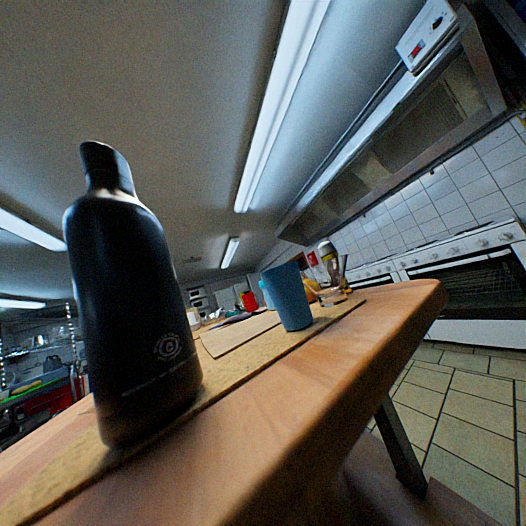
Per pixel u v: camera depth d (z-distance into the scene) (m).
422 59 0.801
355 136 1.191
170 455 0.080
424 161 1.311
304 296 0.205
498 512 0.444
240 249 3.315
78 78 0.641
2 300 1.903
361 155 1.474
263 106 0.913
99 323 0.095
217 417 0.096
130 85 0.706
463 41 0.748
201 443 0.081
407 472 0.303
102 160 0.134
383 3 0.736
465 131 1.104
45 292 2.190
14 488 0.100
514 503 0.448
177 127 0.914
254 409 0.092
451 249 0.987
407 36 0.818
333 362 0.110
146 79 0.705
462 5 0.697
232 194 1.618
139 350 0.097
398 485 0.314
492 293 1.082
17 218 1.040
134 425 0.087
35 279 1.826
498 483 0.491
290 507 0.057
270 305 0.519
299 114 1.086
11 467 0.127
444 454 0.597
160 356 0.103
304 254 3.095
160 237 0.140
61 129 0.761
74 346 1.528
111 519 0.060
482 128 1.086
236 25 0.652
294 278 0.202
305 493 0.060
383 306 0.186
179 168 1.155
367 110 1.173
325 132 1.298
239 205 1.678
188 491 0.060
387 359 0.107
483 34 1.010
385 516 0.283
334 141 1.421
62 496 0.076
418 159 1.328
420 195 1.452
